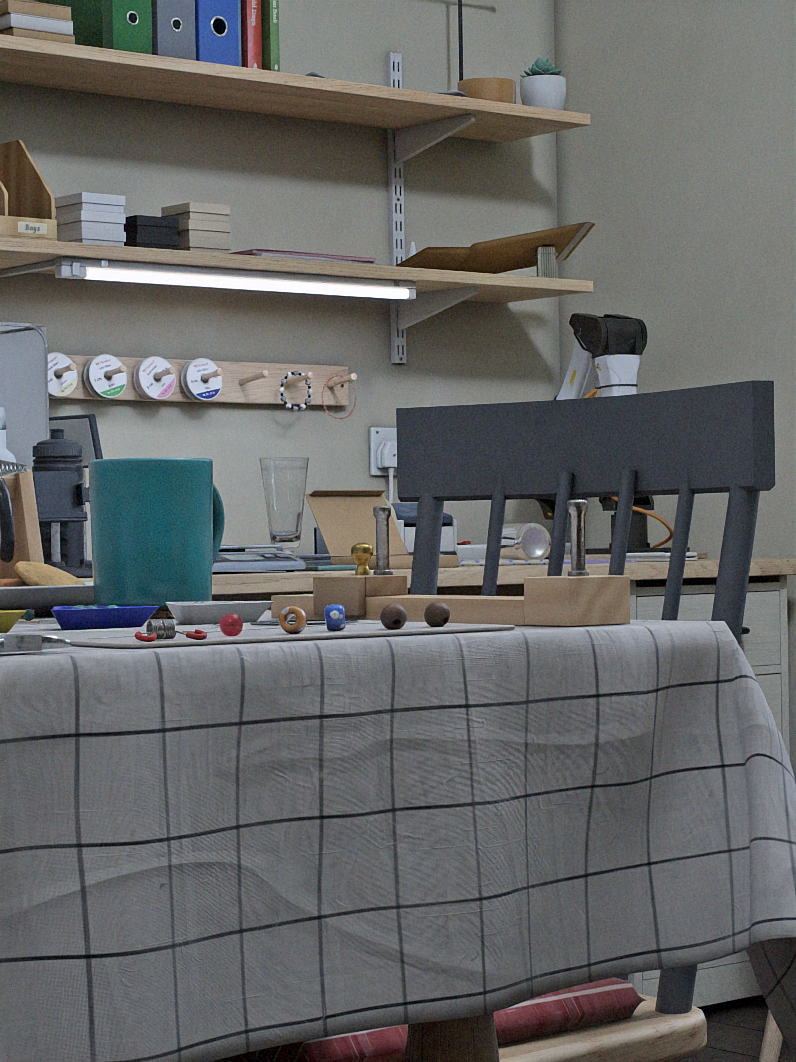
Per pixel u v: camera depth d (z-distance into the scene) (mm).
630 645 1278
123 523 1522
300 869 1144
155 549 1520
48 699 1053
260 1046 1123
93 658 1071
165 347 4046
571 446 1955
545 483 1974
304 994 1143
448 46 4452
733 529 1763
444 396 4437
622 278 4489
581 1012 1677
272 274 3902
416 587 2029
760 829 1278
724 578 1761
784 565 4054
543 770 1247
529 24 4582
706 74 4319
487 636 1221
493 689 1217
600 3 4525
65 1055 1052
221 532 1614
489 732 1213
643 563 3842
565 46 4600
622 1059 1665
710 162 4314
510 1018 1638
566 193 4602
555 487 1968
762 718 1308
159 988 1074
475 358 4486
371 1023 1164
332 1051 1544
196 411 4084
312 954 1147
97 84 3869
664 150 4402
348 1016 1156
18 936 1047
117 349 3985
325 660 1150
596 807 1268
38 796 1054
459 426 2022
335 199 4280
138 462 1519
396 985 1174
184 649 1106
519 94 4564
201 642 1151
